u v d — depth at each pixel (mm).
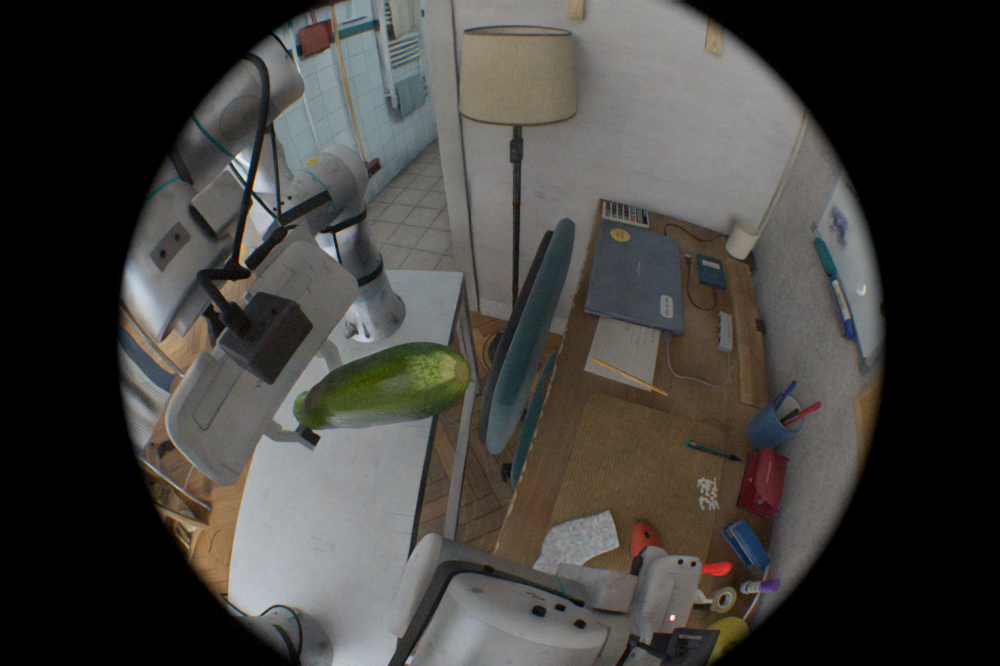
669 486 524
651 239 849
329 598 474
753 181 753
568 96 608
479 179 1099
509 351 442
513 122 616
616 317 716
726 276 805
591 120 817
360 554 530
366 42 1557
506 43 491
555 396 631
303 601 462
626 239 846
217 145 192
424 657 135
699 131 719
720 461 539
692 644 182
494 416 456
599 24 583
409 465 631
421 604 182
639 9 507
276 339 157
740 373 643
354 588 491
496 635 127
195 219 155
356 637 434
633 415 601
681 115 706
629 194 963
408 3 1545
